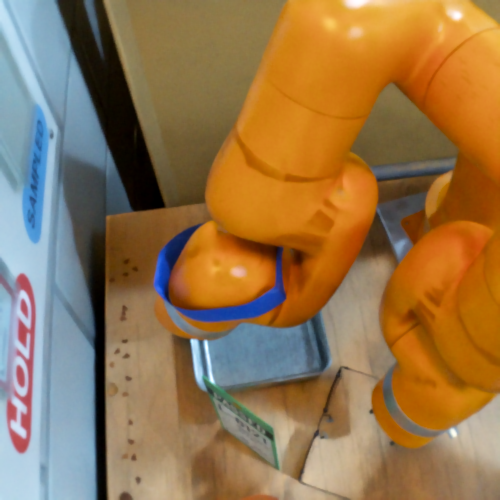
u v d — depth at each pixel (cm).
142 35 96.8
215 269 53.4
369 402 76.8
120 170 117.7
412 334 55.2
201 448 75.2
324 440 74.9
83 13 100.3
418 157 127.8
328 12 39.7
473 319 41.9
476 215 73.2
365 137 121.5
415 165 109.0
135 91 92.5
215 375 79.2
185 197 131.0
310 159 45.1
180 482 73.4
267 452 69.7
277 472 73.4
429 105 45.1
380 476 72.4
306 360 79.4
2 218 54.5
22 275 57.7
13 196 57.7
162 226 90.6
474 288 41.0
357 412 76.3
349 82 41.2
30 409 55.0
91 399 80.9
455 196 74.1
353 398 77.1
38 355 59.1
